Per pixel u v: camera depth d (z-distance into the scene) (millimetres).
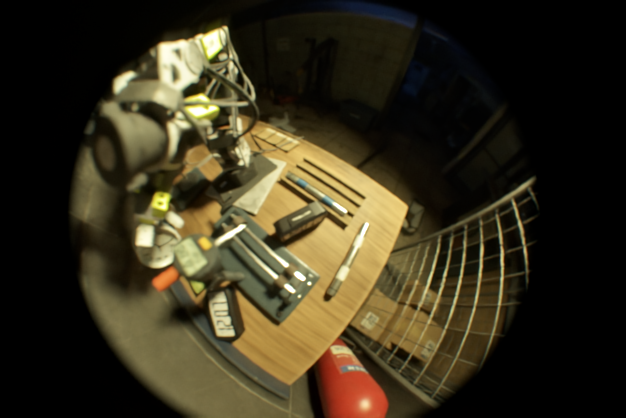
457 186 1698
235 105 134
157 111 60
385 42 866
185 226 358
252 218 383
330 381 188
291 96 2552
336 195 420
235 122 237
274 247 331
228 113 236
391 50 930
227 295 254
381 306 735
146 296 152
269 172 430
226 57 156
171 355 98
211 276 128
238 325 234
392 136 2223
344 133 2064
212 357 166
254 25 1266
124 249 165
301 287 256
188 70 69
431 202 1575
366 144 1977
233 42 1812
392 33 681
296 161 485
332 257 348
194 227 359
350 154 1824
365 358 746
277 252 326
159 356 78
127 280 128
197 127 104
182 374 81
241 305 283
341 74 1749
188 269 107
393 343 553
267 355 230
